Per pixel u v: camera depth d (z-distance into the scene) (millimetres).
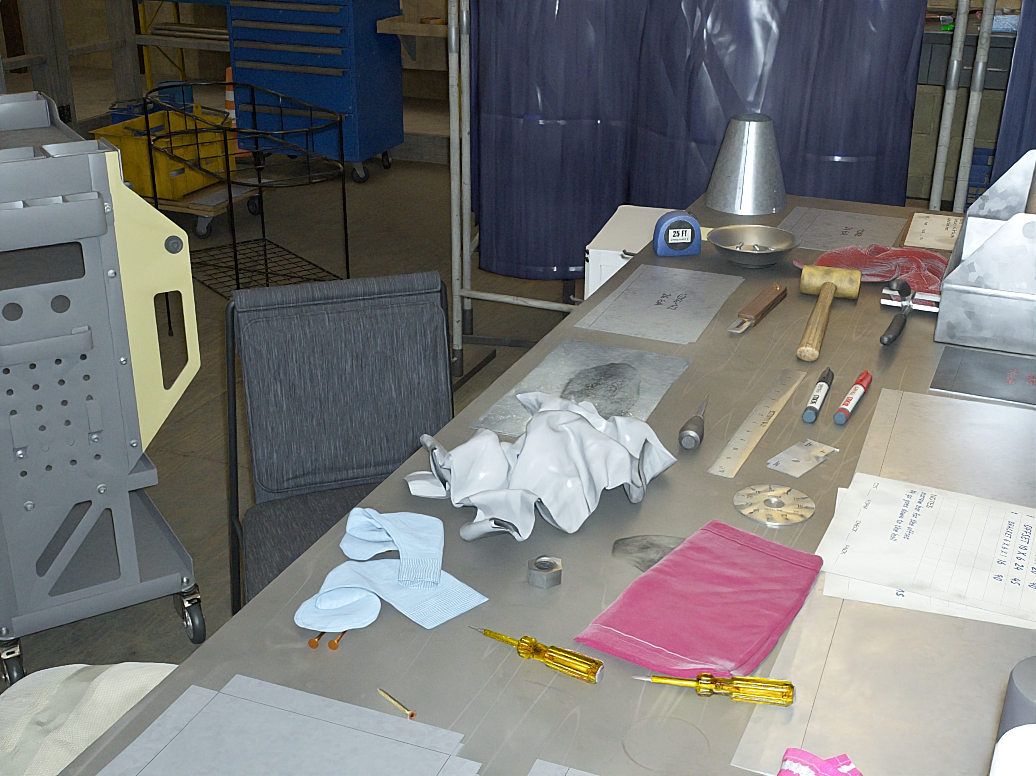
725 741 964
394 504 1300
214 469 3365
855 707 1001
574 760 942
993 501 1312
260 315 2180
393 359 2237
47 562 2697
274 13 5886
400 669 1043
